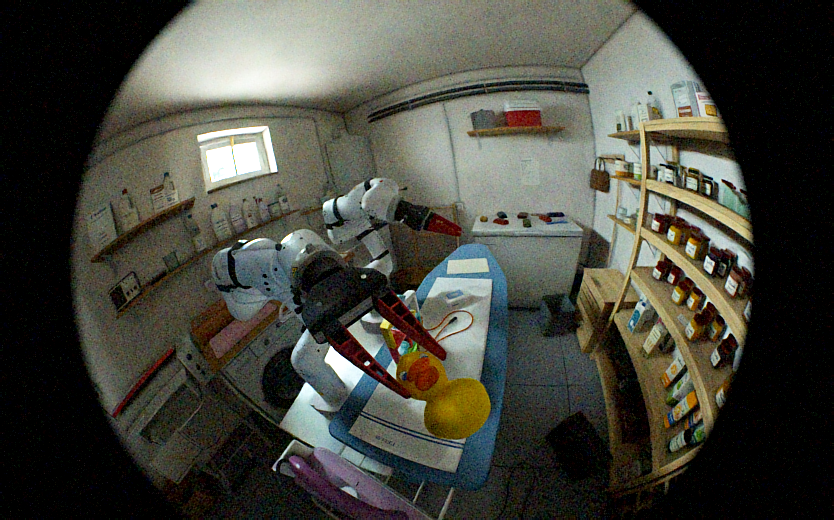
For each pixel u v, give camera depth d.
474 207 2.134
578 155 1.380
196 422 0.572
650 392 0.323
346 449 0.365
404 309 0.193
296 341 1.089
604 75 0.592
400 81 1.551
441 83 1.561
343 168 2.001
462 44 0.916
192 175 0.744
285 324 1.022
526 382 1.116
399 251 2.830
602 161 1.163
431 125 1.853
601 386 0.816
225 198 1.040
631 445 0.298
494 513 0.404
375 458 0.278
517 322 1.664
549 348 1.299
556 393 0.949
